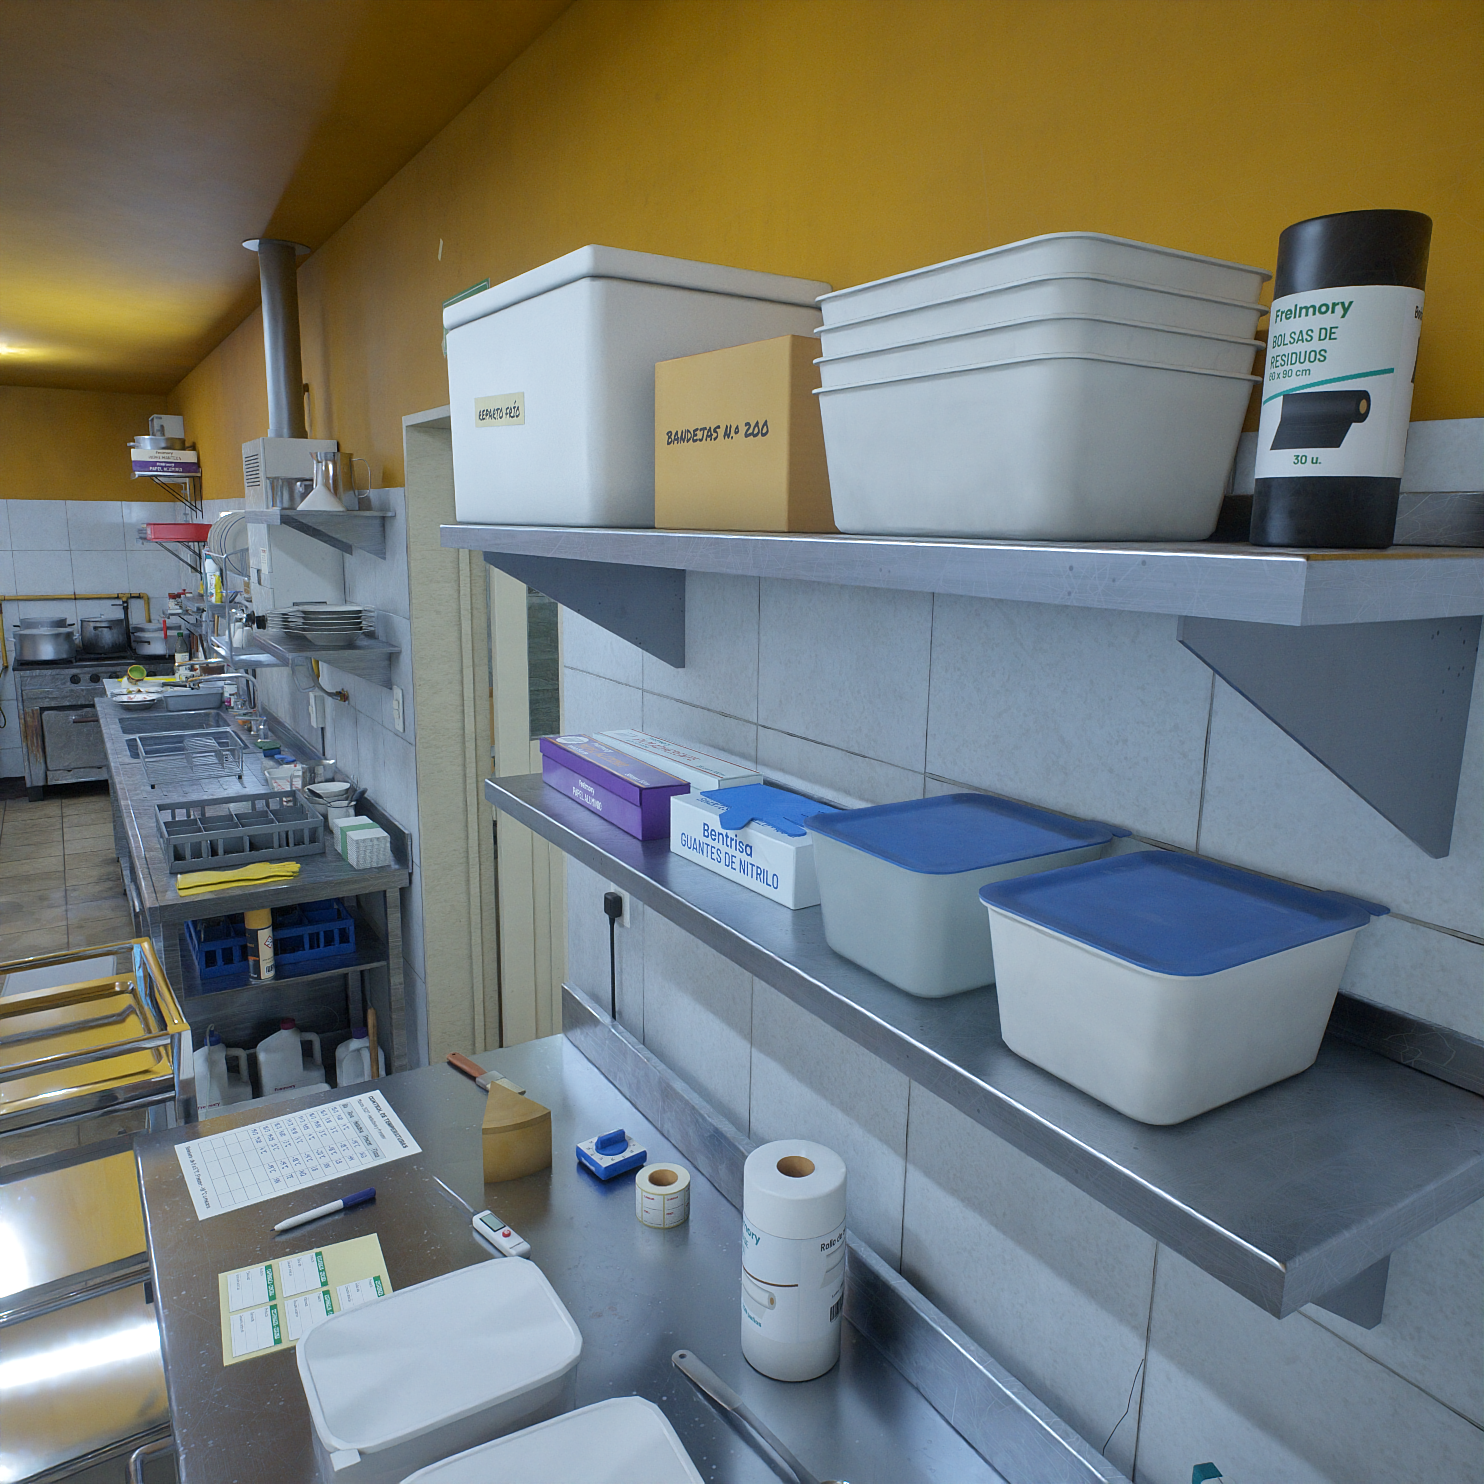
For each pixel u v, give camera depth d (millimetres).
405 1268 1358
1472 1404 742
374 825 3101
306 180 2657
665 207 1535
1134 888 781
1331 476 603
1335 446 600
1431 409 715
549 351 1141
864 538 704
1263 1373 879
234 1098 3263
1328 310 591
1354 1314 768
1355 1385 813
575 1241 1415
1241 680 574
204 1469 1067
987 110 1016
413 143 2382
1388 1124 680
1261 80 792
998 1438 1073
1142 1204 621
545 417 1167
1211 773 871
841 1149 1360
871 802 1248
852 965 914
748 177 1356
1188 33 838
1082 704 976
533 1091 1784
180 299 4162
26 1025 1871
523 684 2926
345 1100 1744
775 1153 1224
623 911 1845
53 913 5050
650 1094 1689
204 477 6185
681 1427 1126
